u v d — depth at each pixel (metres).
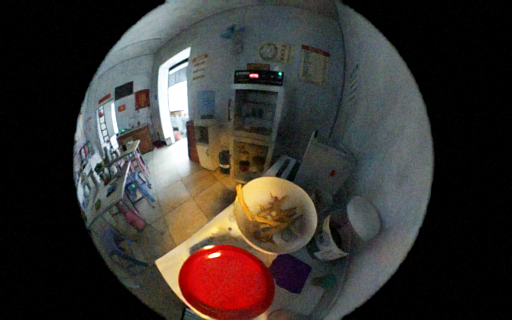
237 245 0.200
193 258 0.124
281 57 0.775
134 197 0.705
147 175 1.137
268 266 0.152
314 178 0.320
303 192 0.278
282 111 1.174
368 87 0.187
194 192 1.167
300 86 0.931
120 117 0.796
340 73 0.621
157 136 2.216
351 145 0.419
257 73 0.638
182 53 0.872
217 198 1.161
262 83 0.680
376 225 0.057
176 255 0.126
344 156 0.224
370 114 0.218
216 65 0.983
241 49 0.796
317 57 0.619
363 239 0.061
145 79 0.991
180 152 2.051
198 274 0.100
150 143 1.801
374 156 0.183
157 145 2.264
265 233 0.212
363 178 0.226
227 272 0.126
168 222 0.699
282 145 1.428
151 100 1.545
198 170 1.585
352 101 0.454
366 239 0.055
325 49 0.495
